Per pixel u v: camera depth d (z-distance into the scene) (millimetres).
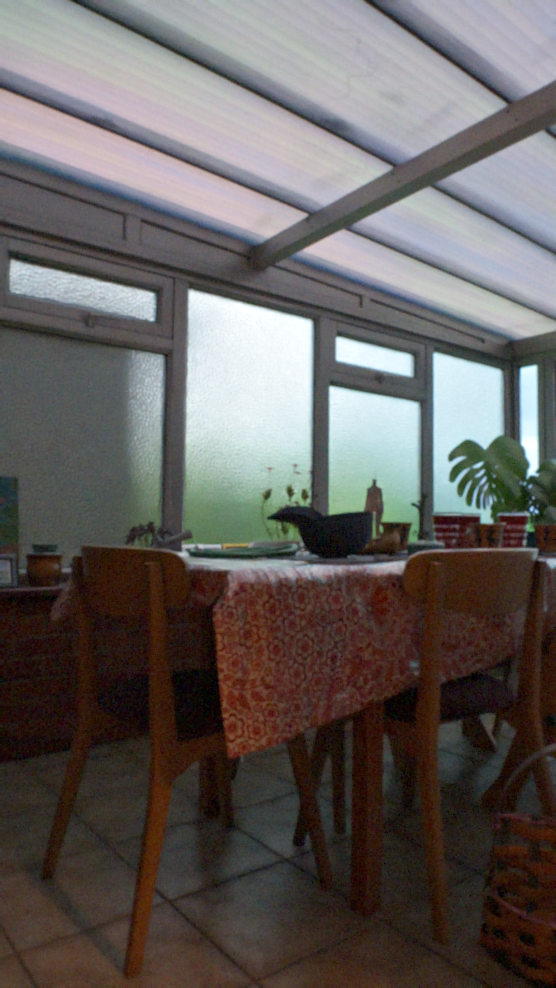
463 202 2742
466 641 1592
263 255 3149
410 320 3920
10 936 1317
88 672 1589
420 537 3776
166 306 2941
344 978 1209
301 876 1584
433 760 1404
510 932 1216
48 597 2445
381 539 1958
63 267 2681
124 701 1449
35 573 2419
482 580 1470
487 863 1648
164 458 2930
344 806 1833
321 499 3441
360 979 1207
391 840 1776
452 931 1358
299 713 1265
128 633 2633
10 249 2539
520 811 1961
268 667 1220
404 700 1502
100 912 1415
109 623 2584
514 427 4477
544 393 4316
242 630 1208
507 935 1227
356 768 1448
